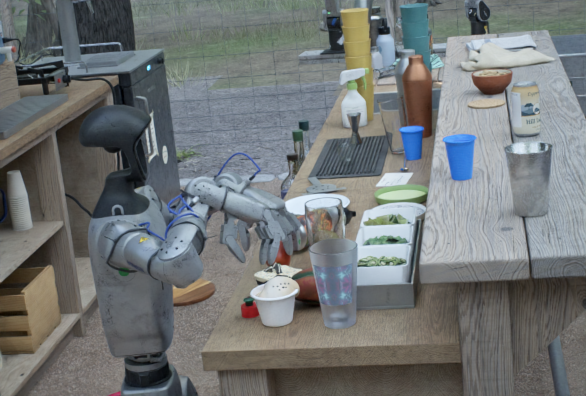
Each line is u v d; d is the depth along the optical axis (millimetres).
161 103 5830
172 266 1976
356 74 3716
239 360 2093
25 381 4119
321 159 3372
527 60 3622
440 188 2390
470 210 2224
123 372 4335
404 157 3297
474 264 1951
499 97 3207
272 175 6894
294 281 2187
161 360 2321
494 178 2424
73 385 4264
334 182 3130
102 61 5523
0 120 4310
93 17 7035
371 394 2176
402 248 2311
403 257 2315
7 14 7542
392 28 7192
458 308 2033
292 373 2186
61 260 4642
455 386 2149
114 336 2254
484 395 2069
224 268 5372
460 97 3258
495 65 3594
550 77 3412
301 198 2958
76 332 4718
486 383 2063
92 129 2191
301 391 2193
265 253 2186
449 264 1957
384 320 2159
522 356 2067
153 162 5633
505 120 2930
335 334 2117
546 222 2109
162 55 5897
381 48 4864
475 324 2036
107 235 2134
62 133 5256
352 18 3725
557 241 2003
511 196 2287
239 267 5365
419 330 2097
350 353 2060
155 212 2289
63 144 5269
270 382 2150
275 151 7517
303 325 2173
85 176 5296
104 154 5256
